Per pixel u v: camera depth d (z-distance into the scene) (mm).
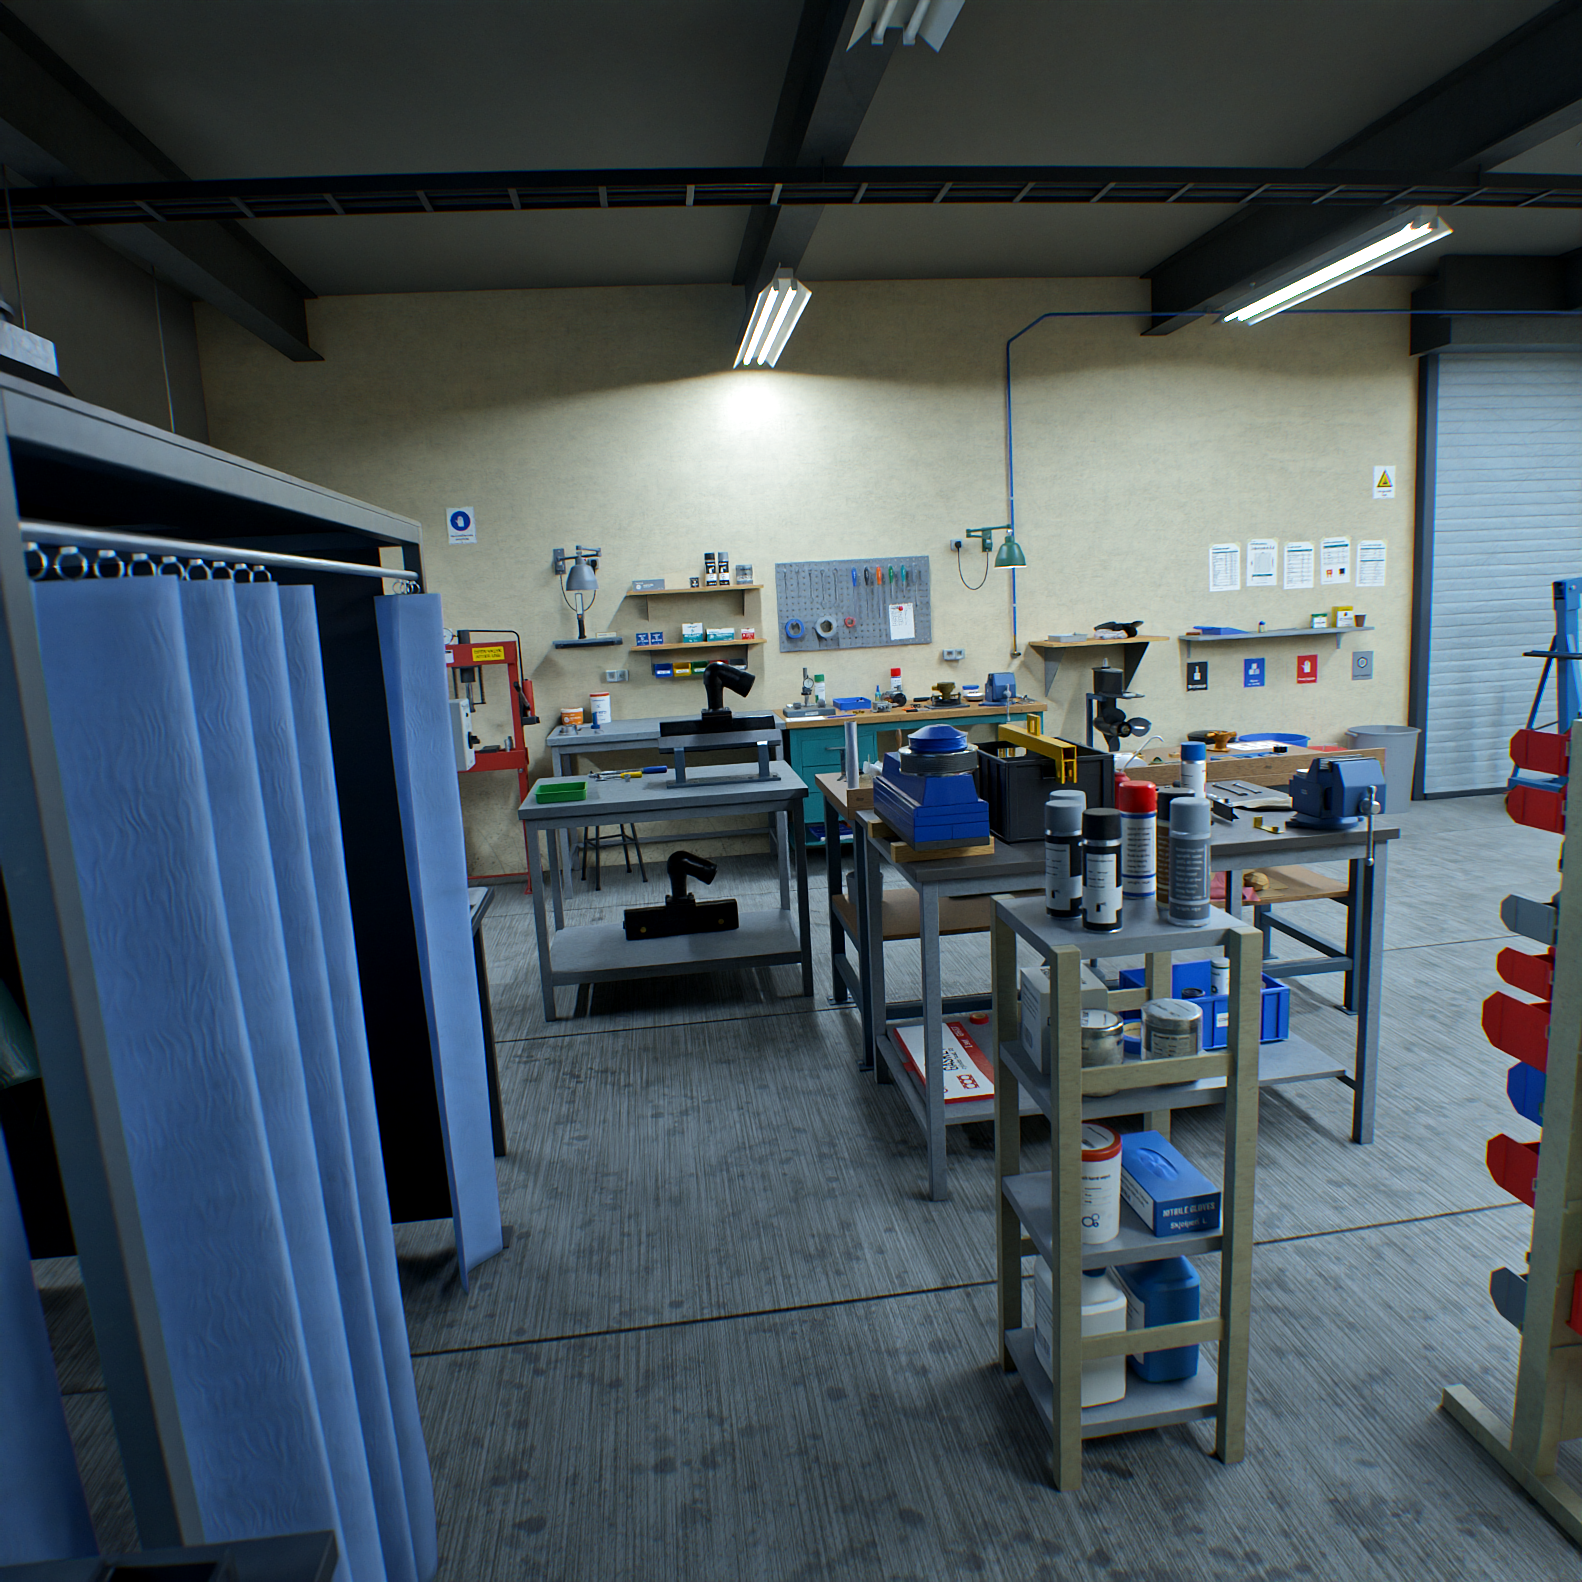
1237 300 5617
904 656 6782
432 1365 2302
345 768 2554
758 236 5452
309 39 3328
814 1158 3092
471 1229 2621
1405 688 7254
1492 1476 1842
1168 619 6962
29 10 3029
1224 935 1784
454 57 3510
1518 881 5322
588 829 6707
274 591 1313
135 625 1013
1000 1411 2086
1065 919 1870
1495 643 7194
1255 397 6797
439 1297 2538
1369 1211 2660
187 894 1062
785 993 4406
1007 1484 1909
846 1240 2685
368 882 2604
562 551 6414
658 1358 2293
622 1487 1950
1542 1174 1740
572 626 6497
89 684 1004
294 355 5907
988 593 6785
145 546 1119
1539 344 6614
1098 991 1901
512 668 6160
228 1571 793
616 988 4571
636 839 6271
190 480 1218
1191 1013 1843
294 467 6153
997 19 3467
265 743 1327
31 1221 2632
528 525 6370
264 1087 1246
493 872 6675
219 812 1191
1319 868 5777
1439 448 6920
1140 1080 1781
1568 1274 1721
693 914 4614
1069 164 4738
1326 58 3816
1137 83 3970
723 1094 3529
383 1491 1519
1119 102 4128
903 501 6625
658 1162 3117
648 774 4742
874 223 5392
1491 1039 1866
